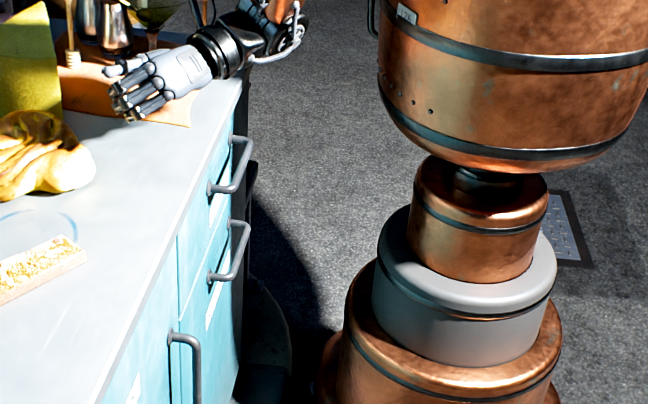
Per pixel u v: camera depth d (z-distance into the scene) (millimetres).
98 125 1075
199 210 1090
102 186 959
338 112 3161
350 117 3135
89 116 1093
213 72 954
